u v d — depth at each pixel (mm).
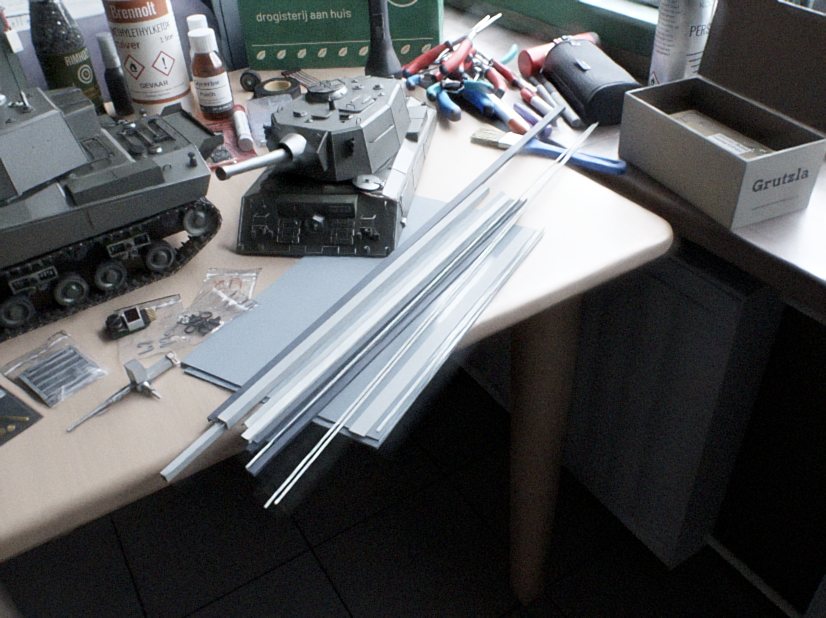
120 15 959
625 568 1289
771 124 805
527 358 910
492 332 693
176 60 1021
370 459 1519
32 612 1288
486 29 1337
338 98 828
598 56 1039
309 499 1447
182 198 718
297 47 1202
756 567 1117
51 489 543
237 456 1547
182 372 638
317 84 844
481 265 734
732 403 950
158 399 613
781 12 768
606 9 1123
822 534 979
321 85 841
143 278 745
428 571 1307
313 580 1306
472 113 1095
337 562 1332
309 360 635
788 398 944
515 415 998
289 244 773
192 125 790
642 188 849
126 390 616
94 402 615
